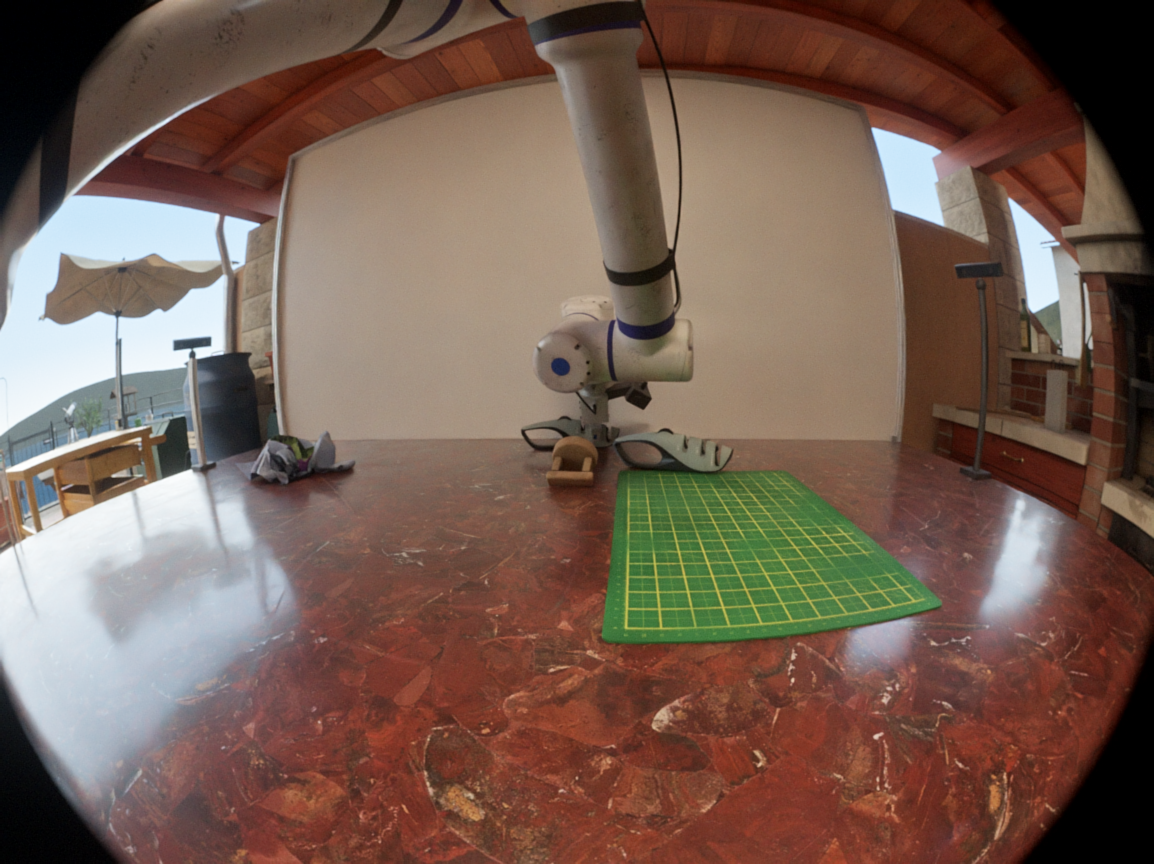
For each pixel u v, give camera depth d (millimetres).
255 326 1901
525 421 1016
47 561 169
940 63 518
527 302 953
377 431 1083
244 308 1880
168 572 282
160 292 2262
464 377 1014
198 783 84
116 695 98
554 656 248
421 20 178
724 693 200
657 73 743
